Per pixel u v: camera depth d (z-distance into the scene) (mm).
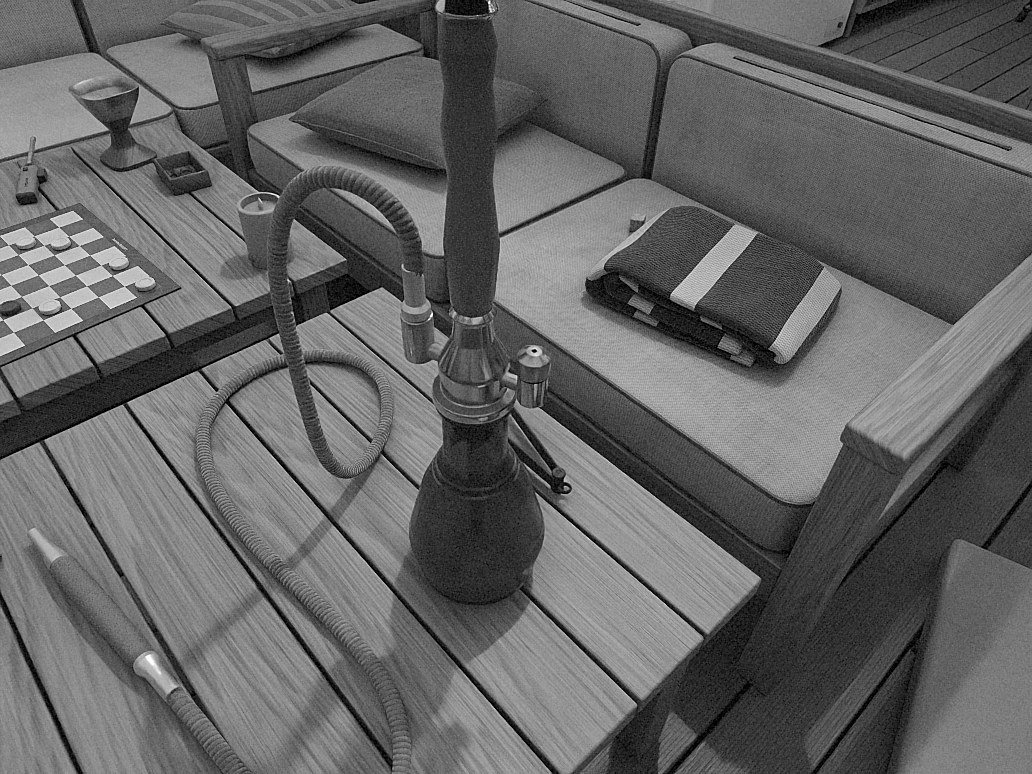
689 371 1074
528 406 582
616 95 1529
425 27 2067
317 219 1579
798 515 924
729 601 759
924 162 1141
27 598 741
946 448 1152
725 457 964
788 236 1377
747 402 1029
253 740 646
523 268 1261
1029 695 1060
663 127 1484
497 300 1205
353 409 949
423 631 726
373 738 663
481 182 478
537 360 553
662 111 1471
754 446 973
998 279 1141
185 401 952
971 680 1074
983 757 995
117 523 811
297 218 1655
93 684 679
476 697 679
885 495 795
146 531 804
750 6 2684
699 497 1027
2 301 1092
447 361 581
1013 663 1095
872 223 1243
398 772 615
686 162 1473
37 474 858
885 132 1168
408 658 705
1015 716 1037
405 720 650
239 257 1198
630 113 1527
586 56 1538
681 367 1080
